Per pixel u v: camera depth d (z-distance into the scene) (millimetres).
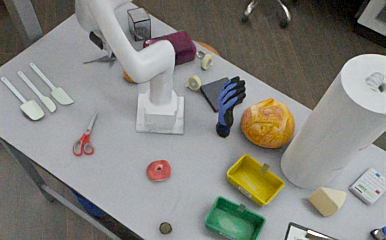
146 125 1147
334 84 818
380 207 1110
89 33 1159
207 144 1150
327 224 1069
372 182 1124
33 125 1116
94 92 1193
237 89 968
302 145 984
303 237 1038
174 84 1242
